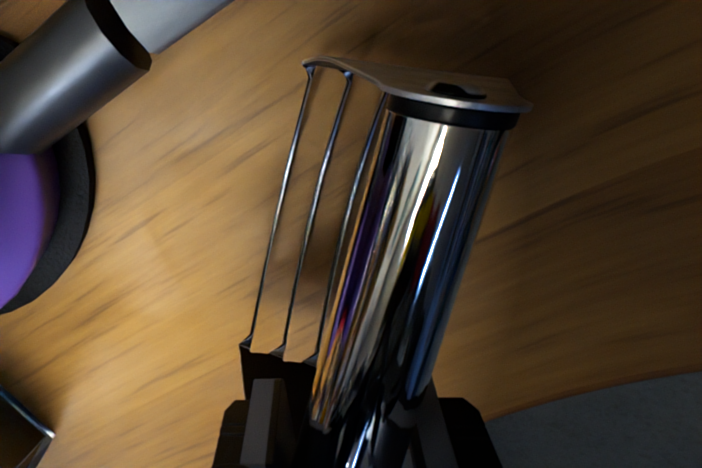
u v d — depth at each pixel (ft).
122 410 0.972
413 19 0.722
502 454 3.487
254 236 0.841
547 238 0.730
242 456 0.476
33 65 0.716
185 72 0.821
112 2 0.670
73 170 0.864
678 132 0.678
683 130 0.676
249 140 0.814
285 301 0.847
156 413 0.953
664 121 0.678
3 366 1.028
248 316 0.869
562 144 0.705
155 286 0.905
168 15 0.661
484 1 0.697
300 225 0.817
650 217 0.699
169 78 0.829
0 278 0.813
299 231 0.820
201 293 0.884
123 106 0.859
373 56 0.744
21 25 0.881
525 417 3.404
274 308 0.855
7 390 1.037
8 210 0.778
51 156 0.844
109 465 1.004
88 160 0.869
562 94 0.695
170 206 0.870
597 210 0.710
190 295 0.890
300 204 0.811
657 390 3.206
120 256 0.912
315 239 0.815
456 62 0.718
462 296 0.773
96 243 0.920
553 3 0.679
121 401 0.969
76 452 1.019
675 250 0.701
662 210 0.695
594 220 0.713
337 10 0.746
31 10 0.871
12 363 1.021
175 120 0.839
